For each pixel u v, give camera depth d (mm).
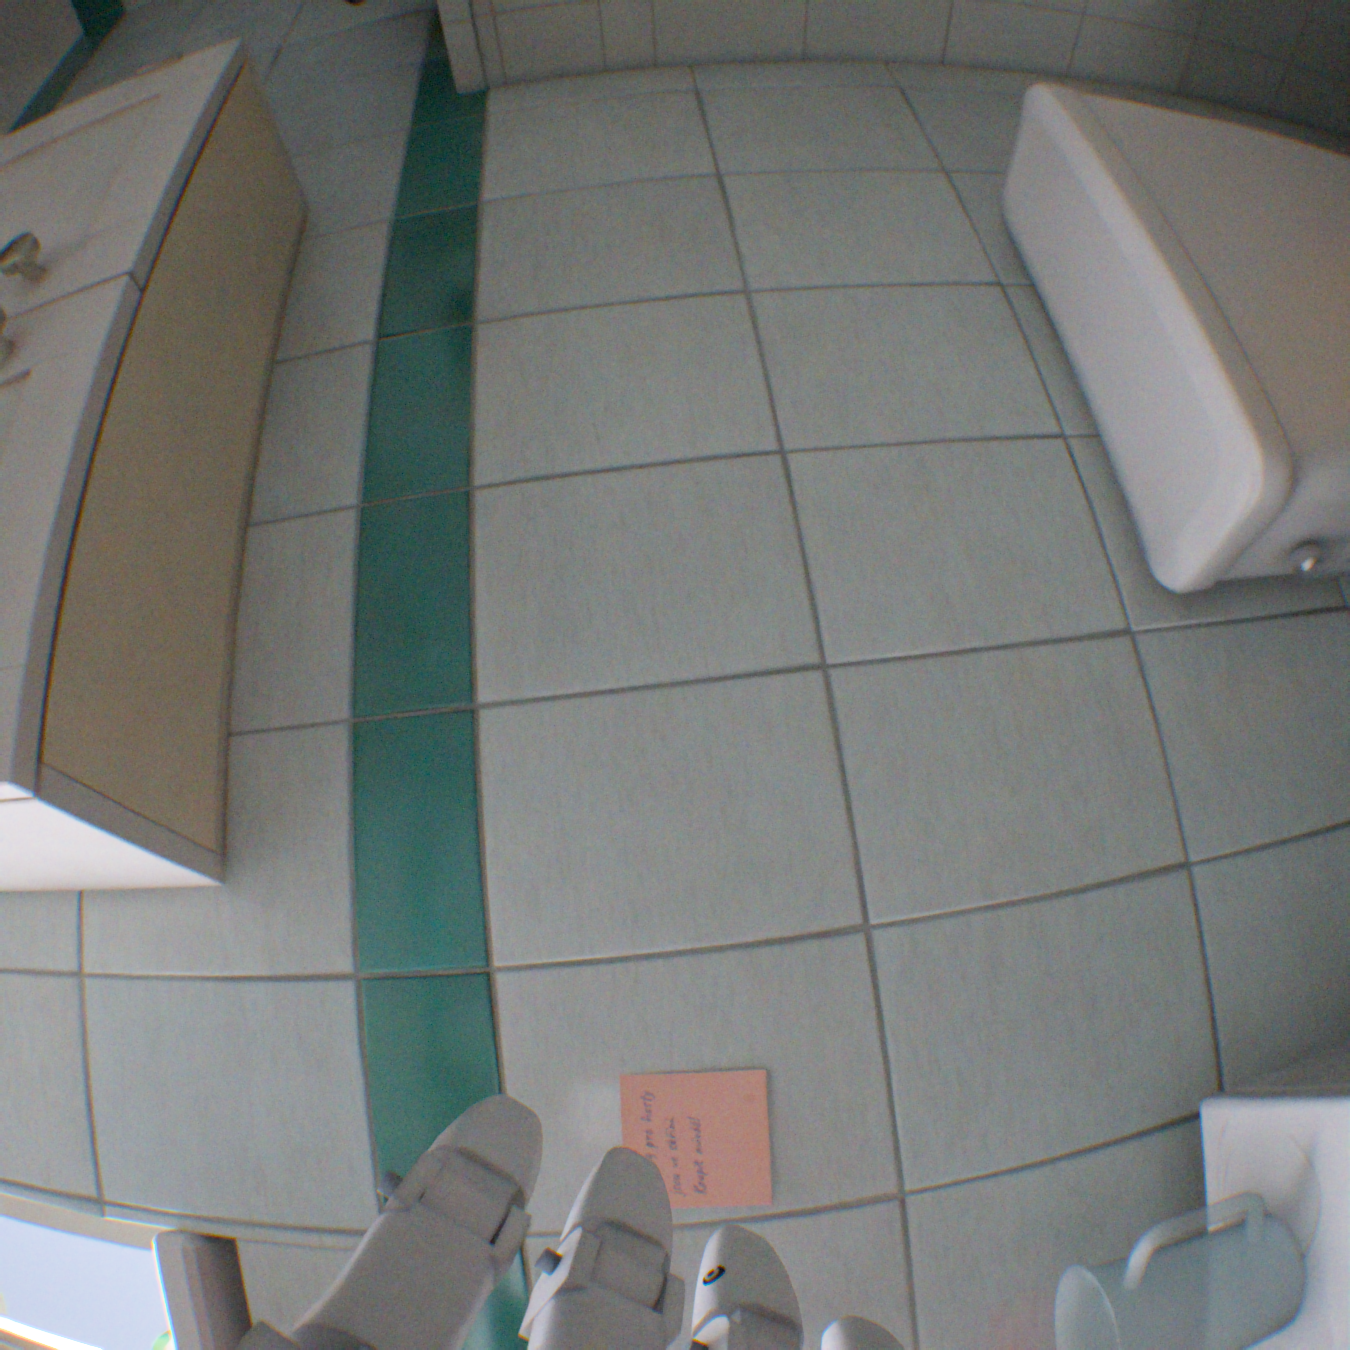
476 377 640
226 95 526
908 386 628
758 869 510
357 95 805
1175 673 546
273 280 647
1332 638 552
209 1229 430
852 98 769
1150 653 551
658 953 496
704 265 675
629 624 565
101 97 522
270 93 828
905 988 483
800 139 740
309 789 531
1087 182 519
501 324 658
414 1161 452
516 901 506
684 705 546
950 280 668
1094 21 721
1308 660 546
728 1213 441
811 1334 411
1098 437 612
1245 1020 463
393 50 842
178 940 497
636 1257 97
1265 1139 344
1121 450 565
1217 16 680
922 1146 450
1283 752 523
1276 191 513
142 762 430
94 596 395
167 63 527
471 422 627
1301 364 445
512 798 528
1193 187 505
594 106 768
